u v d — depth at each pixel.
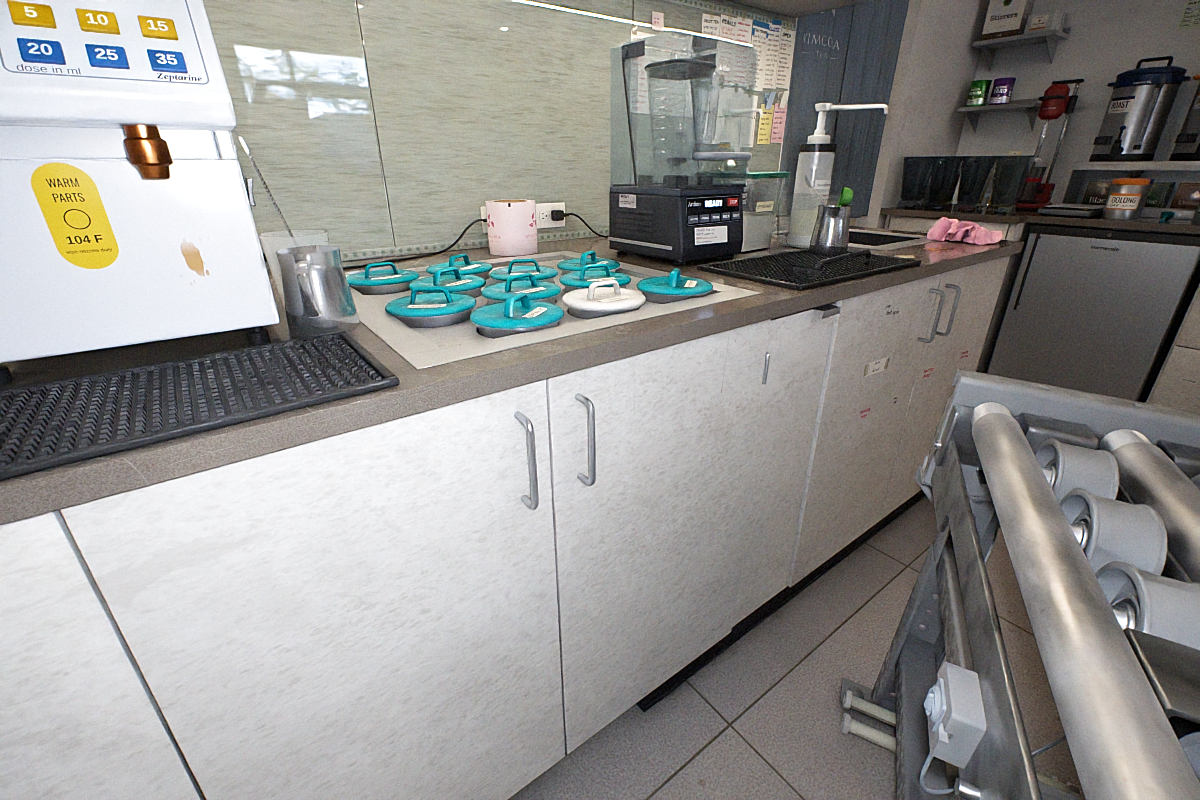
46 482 0.401
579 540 0.819
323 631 0.603
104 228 0.555
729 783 1.038
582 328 0.748
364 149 1.231
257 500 0.515
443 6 1.236
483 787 0.868
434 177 1.345
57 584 0.441
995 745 0.424
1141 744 0.324
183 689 0.529
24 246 0.527
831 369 1.136
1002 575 1.558
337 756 0.670
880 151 2.666
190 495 0.479
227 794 0.595
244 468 0.499
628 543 0.896
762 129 2.003
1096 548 0.547
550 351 0.662
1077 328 2.302
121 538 0.458
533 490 0.681
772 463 1.126
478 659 0.768
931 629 1.058
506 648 0.796
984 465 0.676
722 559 1.110
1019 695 1.207
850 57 2.282
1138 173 2.176
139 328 0.598
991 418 0.743
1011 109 2.725
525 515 0.734
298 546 0.554
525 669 0.838
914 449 1.617
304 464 0.531
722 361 0.894
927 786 0.820
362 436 0.558
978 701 0.468
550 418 0.707
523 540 0.747
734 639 1.342
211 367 0.593
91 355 0.653
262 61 1.072
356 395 0.538
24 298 0.538
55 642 0.453
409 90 1.248
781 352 1.010
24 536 0.418
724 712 1.172
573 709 0.954
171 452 0.443
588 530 0.824
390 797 0.749
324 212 1.222
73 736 0.483
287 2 1.067
